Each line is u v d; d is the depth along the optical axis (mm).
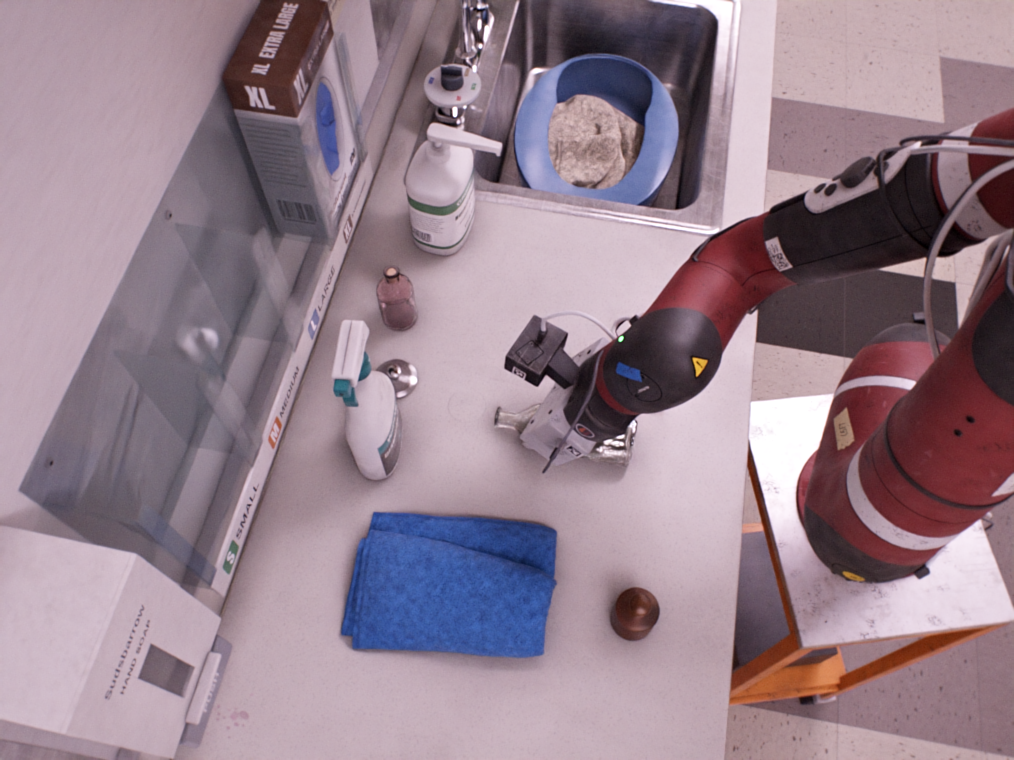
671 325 803
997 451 567
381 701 978
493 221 1306
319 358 1192
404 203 1322
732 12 1529
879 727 1800
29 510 647
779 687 1631
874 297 2318
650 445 1130
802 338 2256
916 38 2807
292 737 959
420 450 1126
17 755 682
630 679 990
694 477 1109
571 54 1679
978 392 546
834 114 2640
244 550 1058
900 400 679
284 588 1039
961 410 565
